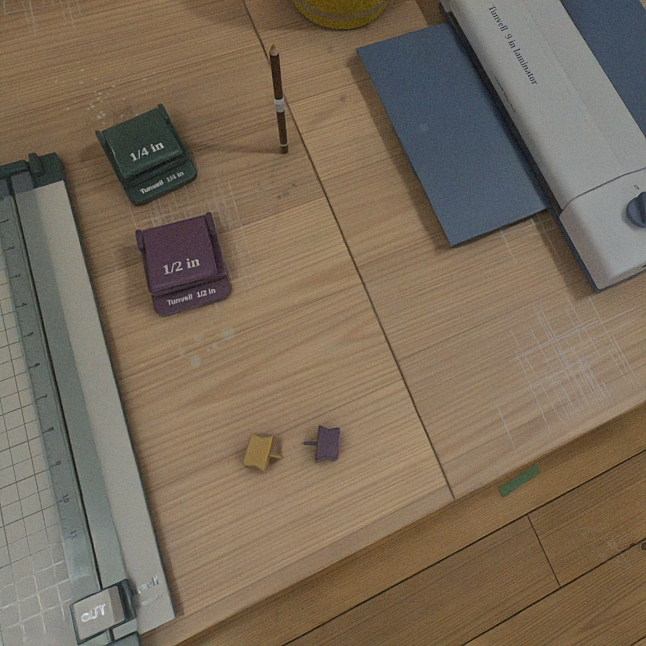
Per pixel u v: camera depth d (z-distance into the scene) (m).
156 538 0.544
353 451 0.597
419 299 0.661
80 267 0.617
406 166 0.718
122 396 0.592
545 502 1.437
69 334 0.592
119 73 0.721
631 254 0.639
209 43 0.750
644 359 0.664
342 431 0.603
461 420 0.619
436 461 0.602
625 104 0.758
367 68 0.735
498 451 0.612
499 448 0.613
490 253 0.690
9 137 0.676
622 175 0.668
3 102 0.691
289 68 0.750
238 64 0.744
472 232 0.672
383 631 1.305
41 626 0.506
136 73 0.724
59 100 0.700
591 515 1.437
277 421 0.599
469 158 0.705
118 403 0.575
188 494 0.567
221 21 0.764
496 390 0.634
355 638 1.295
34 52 0.719
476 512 1.412
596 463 1.482
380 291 0.659
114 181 0.671
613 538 1.424
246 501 0.570
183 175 0.671
